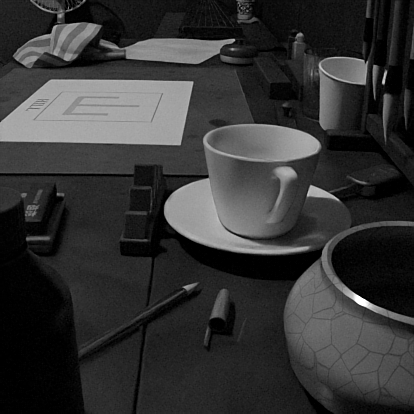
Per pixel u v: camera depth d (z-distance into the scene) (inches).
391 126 21.20
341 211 19.53
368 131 26.69
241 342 14.34
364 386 10.46
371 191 22.40
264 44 52.96
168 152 26.16
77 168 24.17
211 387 12.84
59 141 27.15
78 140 27.31
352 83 27.06
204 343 14.02
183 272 17.26
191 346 14.15
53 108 32.31
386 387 10.27
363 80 30.03
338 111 28.38
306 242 17.84
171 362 13.58
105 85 37.38
